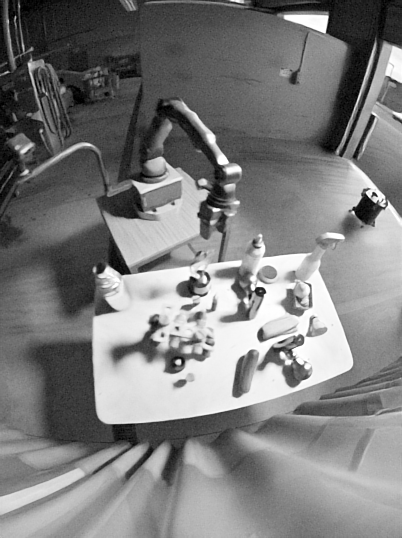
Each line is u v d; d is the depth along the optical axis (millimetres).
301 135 3196
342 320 1567
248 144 2997
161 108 491
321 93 2425
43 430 1042
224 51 1881
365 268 1856
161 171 860
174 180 906
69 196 2240
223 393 645
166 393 639
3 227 1999
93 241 1883
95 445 1054
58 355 1344
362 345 1452
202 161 2627
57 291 1607
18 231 1957
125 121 3522
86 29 4440
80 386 1251
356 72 1903
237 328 761
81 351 1378
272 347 727
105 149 2847
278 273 886
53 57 5107
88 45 5290
